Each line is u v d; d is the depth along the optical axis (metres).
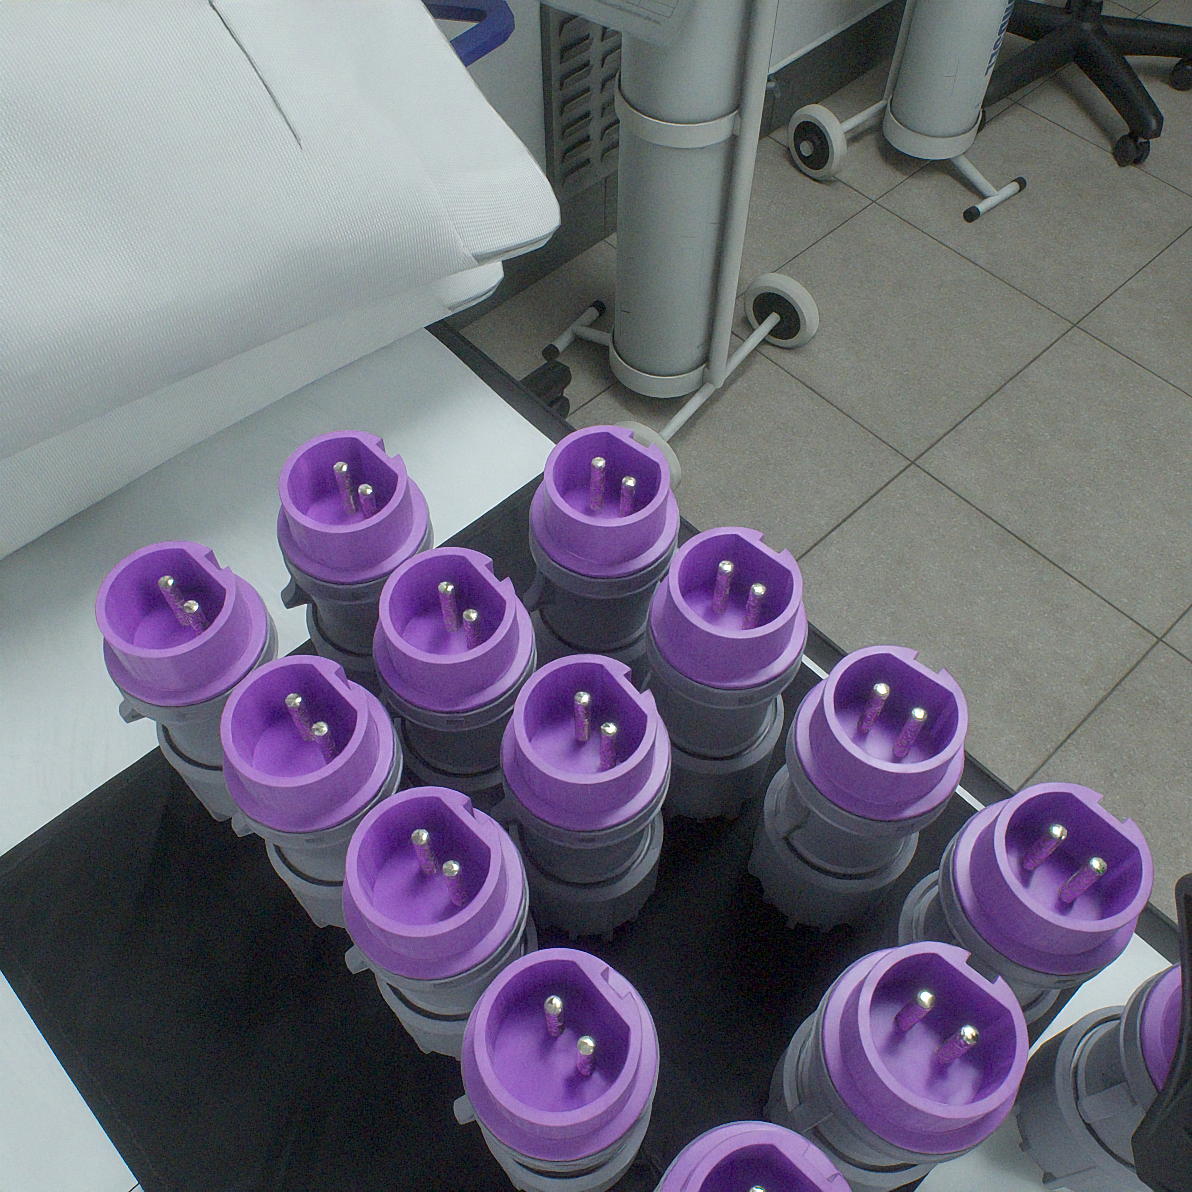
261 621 0.409
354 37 0.531
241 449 0.623
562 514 0.408
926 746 0.390
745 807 0.520
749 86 1.214
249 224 0.467
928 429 1.640
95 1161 0.443
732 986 0.478
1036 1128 0.414
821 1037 0.336
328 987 0.477
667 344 1.523
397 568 0.391
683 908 0.495
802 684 0.555
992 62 1.775
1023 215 1.889
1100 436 1.634
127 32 0.439
